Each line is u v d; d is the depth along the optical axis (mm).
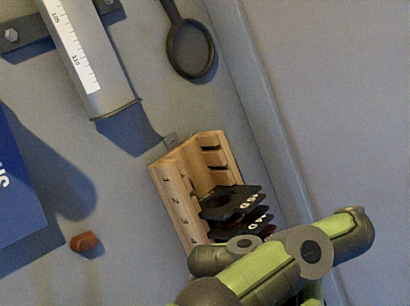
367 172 740
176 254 710
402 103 649
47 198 583
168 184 662
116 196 646
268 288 143
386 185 728
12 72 559
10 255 554
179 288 712
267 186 842
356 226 161
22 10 568
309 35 692
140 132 672
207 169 735
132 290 659
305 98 749
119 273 646
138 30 673
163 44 701
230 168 716
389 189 728
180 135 718
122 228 651
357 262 844
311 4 667
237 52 755
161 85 697
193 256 196
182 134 721
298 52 717
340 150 753
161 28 699
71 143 605
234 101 793
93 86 582
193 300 137
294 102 766
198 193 723
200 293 138
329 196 813
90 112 600
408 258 767
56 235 590
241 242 196
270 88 761
